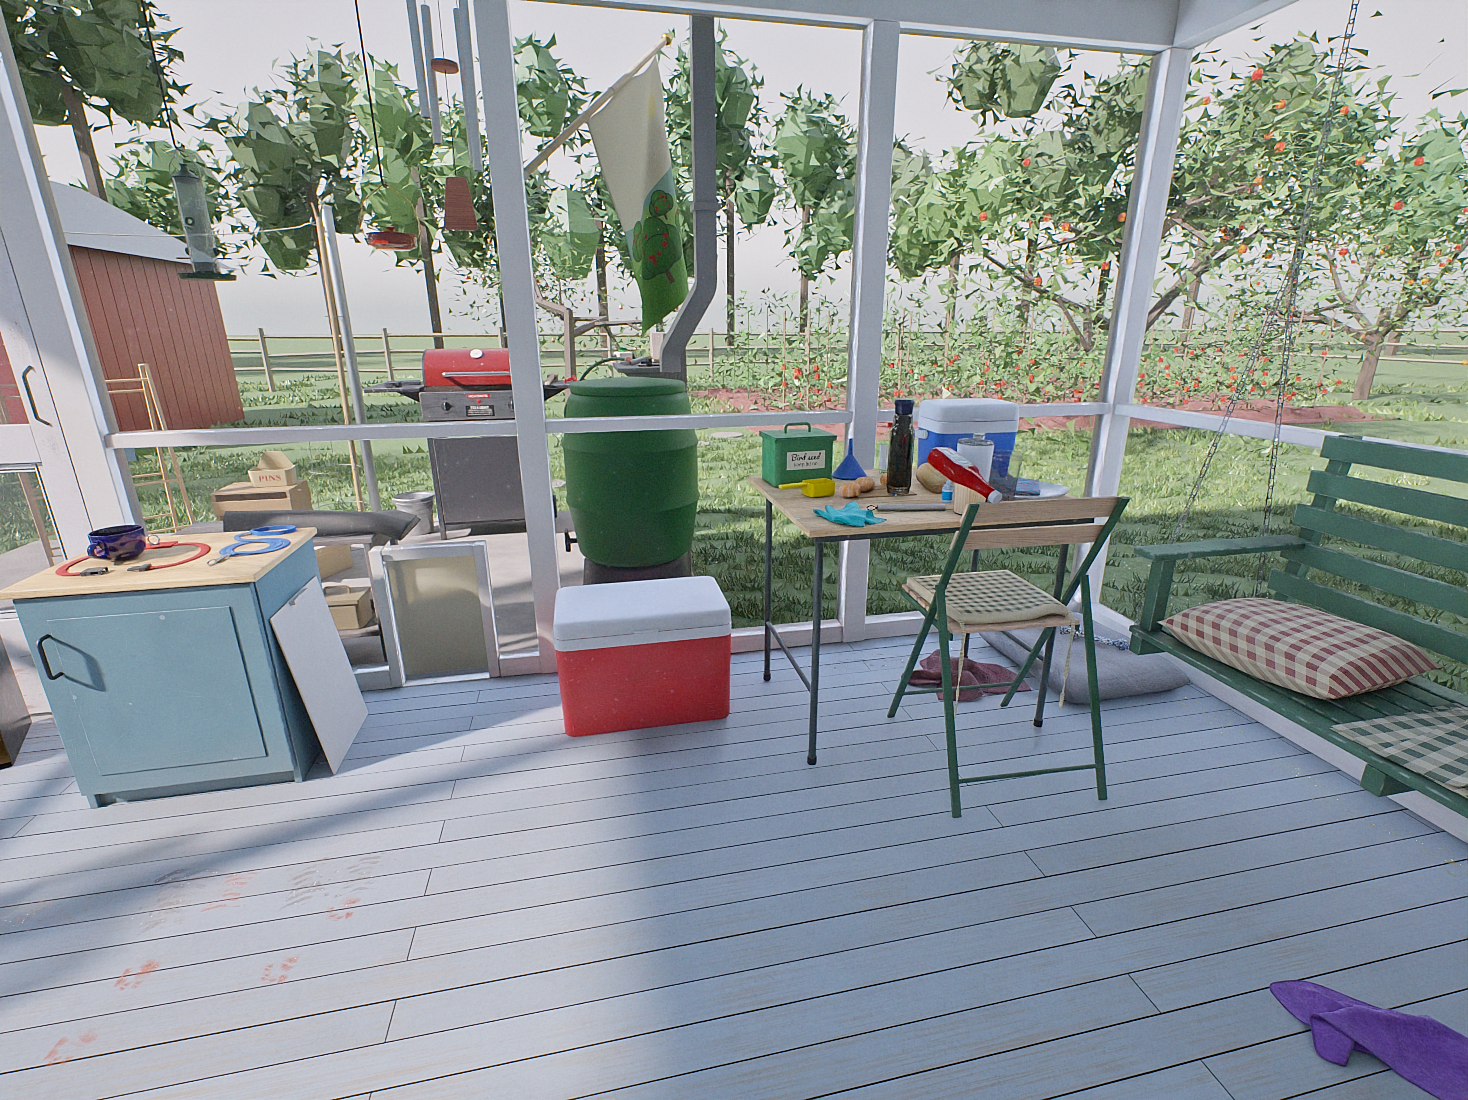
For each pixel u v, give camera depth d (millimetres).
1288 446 7833
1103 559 2847
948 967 1336
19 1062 1169
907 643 2692
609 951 1372
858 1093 1117
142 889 1529
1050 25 2175
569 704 2048
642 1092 1120
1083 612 1822
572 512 2669
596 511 2554
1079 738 2071
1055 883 1536
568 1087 1128
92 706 1686
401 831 1700
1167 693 2322
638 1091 1121
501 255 2039
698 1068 1156
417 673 2410
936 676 2367
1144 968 1332
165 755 1759
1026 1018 1237
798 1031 1216
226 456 7368
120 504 2024
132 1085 1134
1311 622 1579
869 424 2448
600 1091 1122
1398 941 1388
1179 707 2237
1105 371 2664
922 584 2001
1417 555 1557
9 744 1965
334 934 1413
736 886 1530
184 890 1525
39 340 1863
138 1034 1215
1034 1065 1159
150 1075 1149
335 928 1427
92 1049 1190
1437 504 1527
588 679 2033
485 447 3903
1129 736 2080
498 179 1979
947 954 1363
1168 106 2335
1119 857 1608
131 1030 1222
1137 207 2459
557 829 1706
